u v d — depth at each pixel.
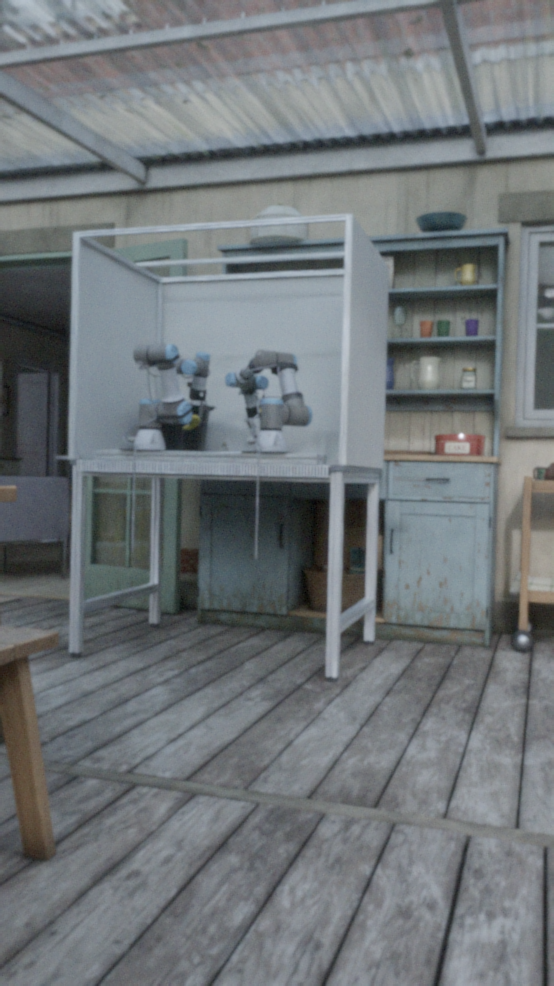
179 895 1.529
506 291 4.248
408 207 4.392
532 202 4.200
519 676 3.328
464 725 2.640
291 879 1.602
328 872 1.634
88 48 3.236
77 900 1.516
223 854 1.699
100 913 1.460
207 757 2.280
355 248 3.165
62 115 3.954
